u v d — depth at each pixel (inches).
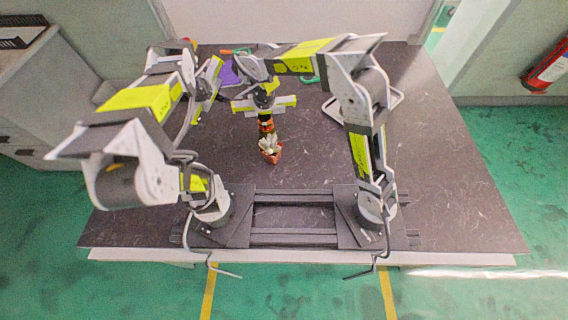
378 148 18.30
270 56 16.90
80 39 58.04
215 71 22.59
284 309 47.32
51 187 64.07
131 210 27.62
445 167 29.54
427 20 40.03
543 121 71.63
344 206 24.65
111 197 9.90
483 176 28.71
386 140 32.08
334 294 48.49
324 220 26.32
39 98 51.23
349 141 16.40
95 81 65.58
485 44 57.08
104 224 26.79
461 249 24.26
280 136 32.99
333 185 26.65
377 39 11.85
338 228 24.00
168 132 33.98
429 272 50.19
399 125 33.45
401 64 40.86
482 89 69.81
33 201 61.94
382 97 14.52
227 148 32.12
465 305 46.81
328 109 35.50
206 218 21.65
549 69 57.09
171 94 13.52
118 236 26.00
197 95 20.32
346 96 13.60
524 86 62.85
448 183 28.34
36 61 50.63
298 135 32.99
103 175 9.98
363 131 14.60
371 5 39.31
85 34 56.88
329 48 12.92
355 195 25.04
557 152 65.50
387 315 46.27
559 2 48.95
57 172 66.65
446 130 32.72
